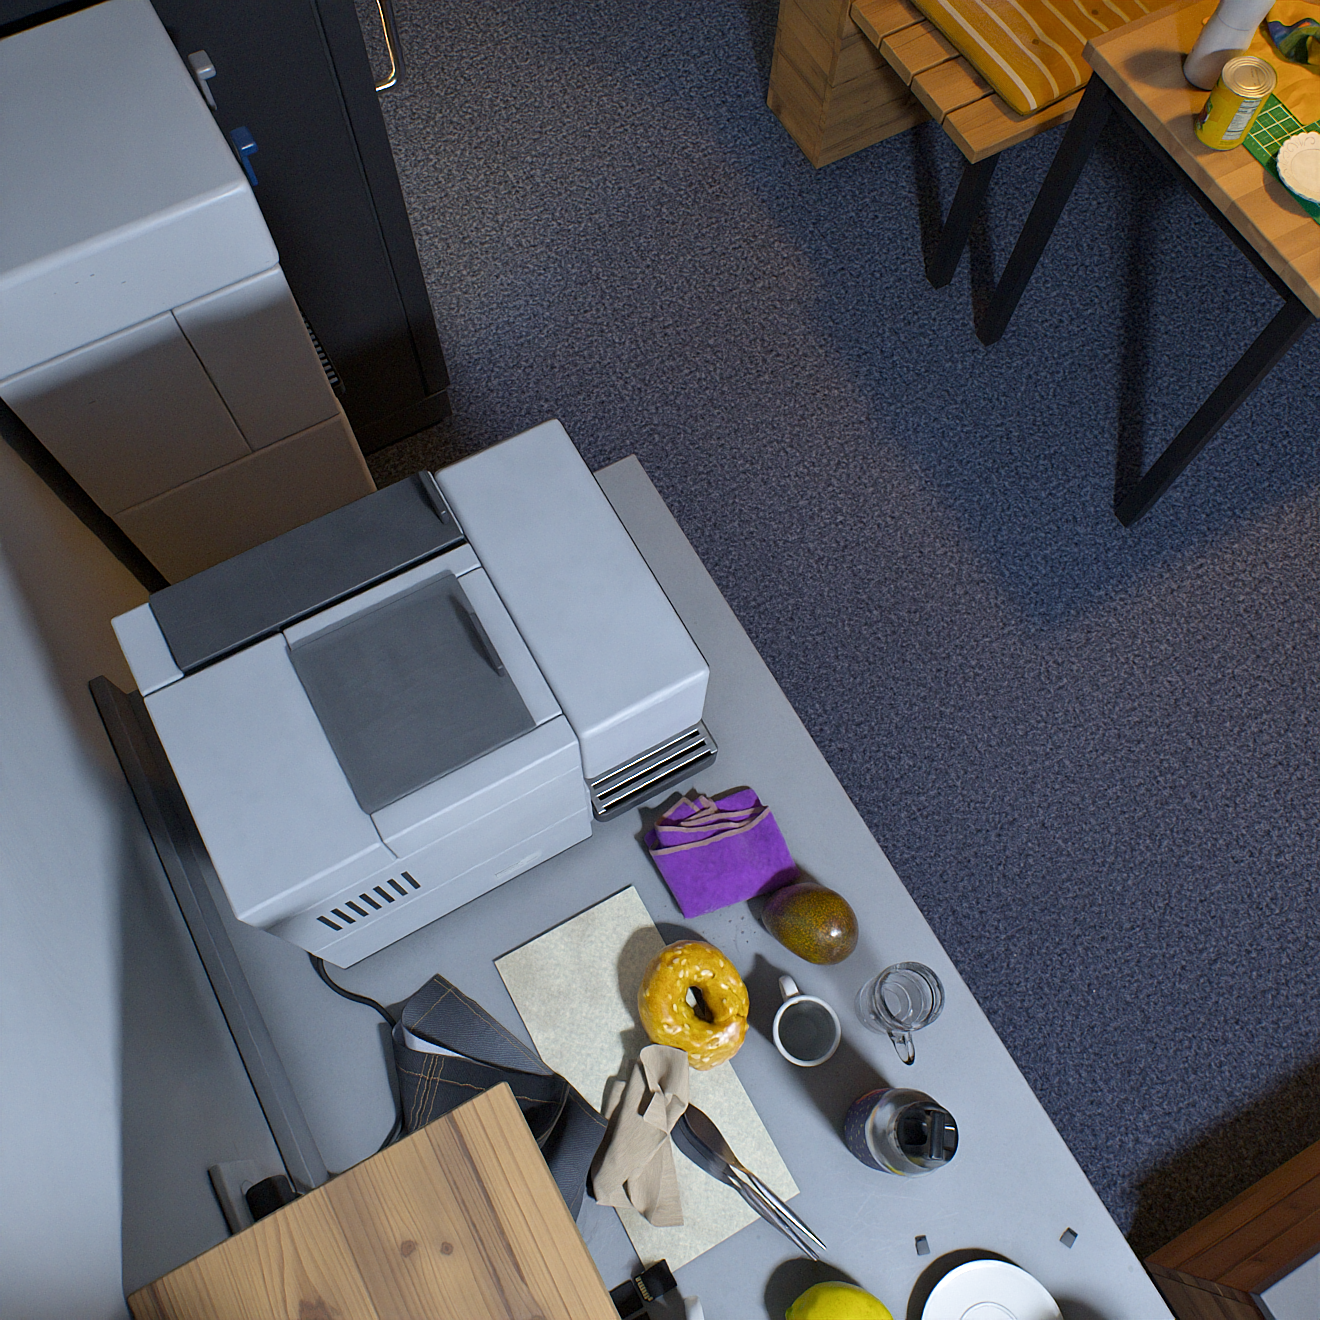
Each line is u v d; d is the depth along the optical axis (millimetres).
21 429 1458
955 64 2185
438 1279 640
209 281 1290
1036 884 2093
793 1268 1046
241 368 1432
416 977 1131
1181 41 1823
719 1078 1098
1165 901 2086
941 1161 893
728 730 1224
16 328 1214
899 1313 1035
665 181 2645
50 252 1171
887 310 2530
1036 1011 2015
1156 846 2121
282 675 879
